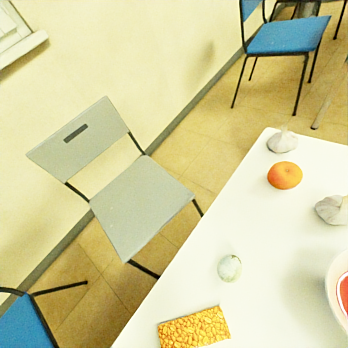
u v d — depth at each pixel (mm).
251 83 1711
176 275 353
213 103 1725
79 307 1081
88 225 1396
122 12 941
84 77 940
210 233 377
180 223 1172
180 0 1163
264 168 418
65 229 1267
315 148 406
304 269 298
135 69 1137
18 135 839
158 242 1148
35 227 1096
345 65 897
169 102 1496
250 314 289
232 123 1508
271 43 1161
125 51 1041
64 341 1006
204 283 332
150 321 326
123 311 996
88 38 879
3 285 1103
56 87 868
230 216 383
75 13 802
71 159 755
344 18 1811
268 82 1645
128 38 1022
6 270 1077
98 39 913
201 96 1799
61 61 839
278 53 1120
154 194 801
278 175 356
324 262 295
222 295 314
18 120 815
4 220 951
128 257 682
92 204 884
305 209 346
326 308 267
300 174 345
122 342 322
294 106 1307
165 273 362
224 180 1242
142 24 1047
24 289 1227
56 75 848
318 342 251
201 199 1218
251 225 360
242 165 441
